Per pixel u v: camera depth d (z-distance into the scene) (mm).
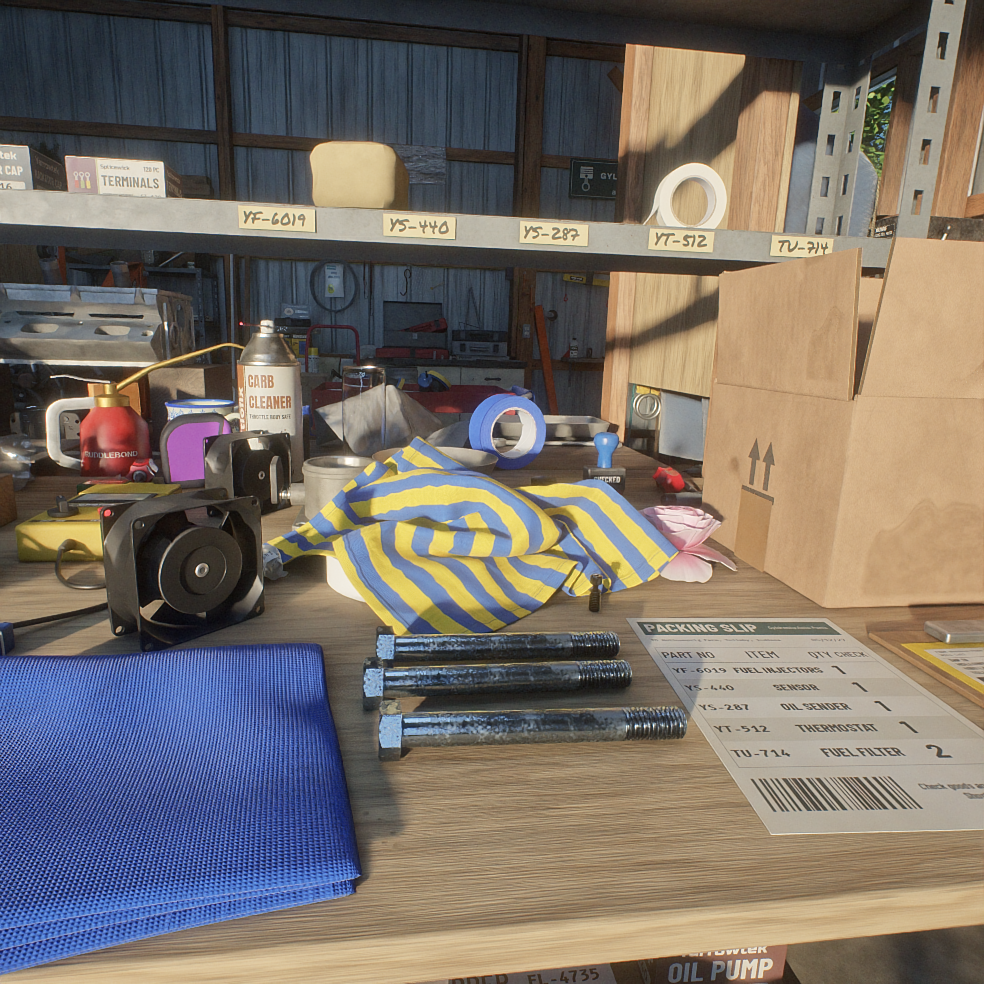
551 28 780
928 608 480
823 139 852
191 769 270
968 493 466
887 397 442
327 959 201
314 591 477
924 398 446
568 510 543
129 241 769
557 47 5177
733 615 457
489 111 5254
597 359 5496
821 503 474
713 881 228
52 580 482
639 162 1348
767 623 444
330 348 5478
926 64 684
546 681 340
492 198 5392
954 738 317
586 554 504
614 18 787
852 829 255
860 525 460
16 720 291
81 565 515
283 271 5300
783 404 519
